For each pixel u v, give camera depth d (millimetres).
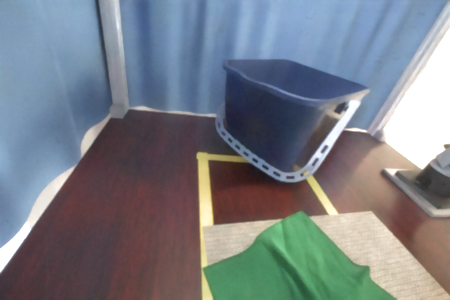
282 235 429
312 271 378
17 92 339
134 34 660
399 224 516
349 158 739
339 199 555
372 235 469
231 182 540
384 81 850
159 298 311
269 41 715
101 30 614
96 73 600
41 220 377
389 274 399
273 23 685
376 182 646
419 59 758
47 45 378
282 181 553
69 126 461
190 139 671
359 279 360
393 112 868
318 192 563
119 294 307
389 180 667
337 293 350
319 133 482
